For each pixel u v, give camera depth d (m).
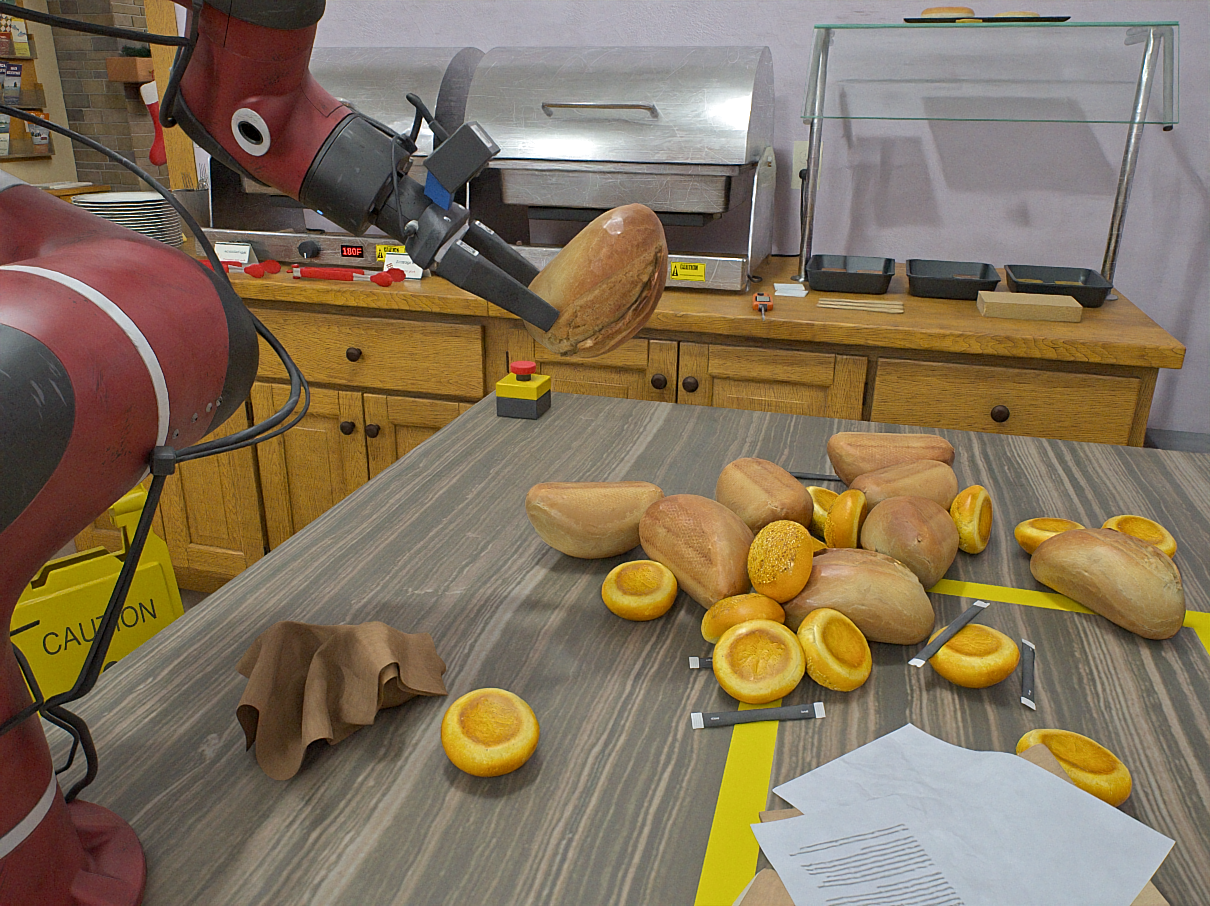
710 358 1.778
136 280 0.523
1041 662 0.846
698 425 1.455
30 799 0.523
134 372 0.477
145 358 0.488
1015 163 2.186
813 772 0.702
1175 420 2.274
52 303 0.455
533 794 0.677
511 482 1.229
